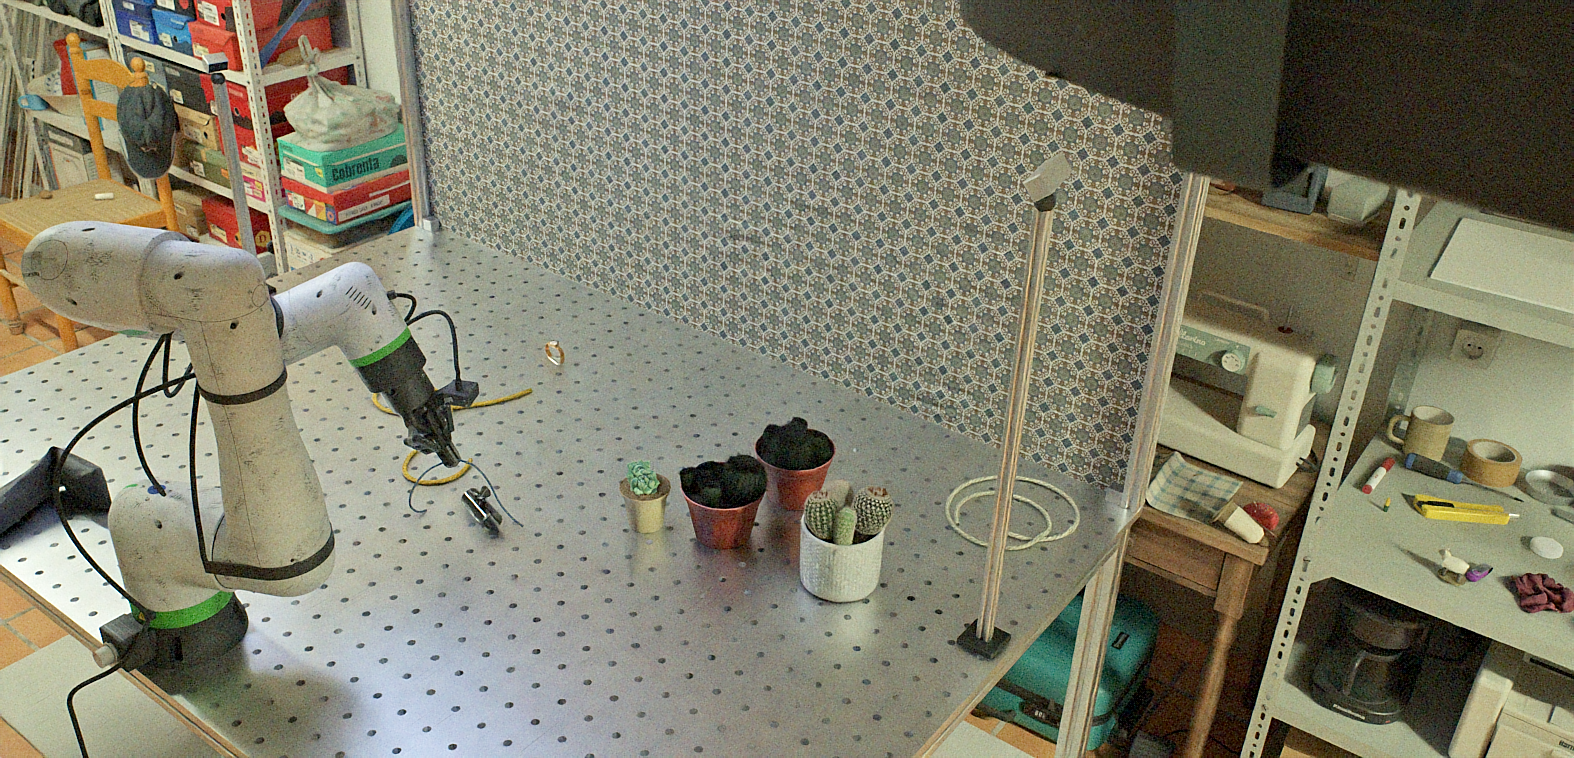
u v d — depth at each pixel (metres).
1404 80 0.584
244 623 1.932
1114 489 2.301
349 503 2.223
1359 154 0.618
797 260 2.575
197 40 4.037
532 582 2.059
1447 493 2.478
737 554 2.142
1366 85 0.597
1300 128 0.633
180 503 1.781
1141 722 3.050
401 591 2.028
